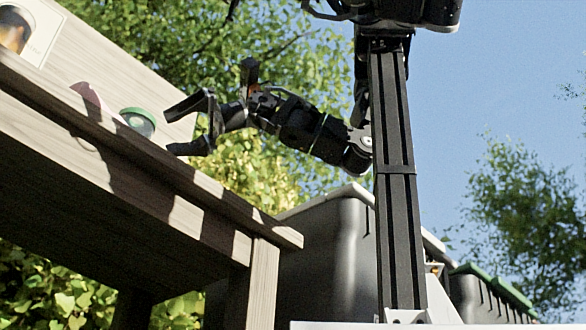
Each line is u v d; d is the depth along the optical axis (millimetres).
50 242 1195
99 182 871
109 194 886
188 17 7111
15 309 1784
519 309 1663
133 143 907
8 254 1882
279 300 1204
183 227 974
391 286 747
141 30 7446
